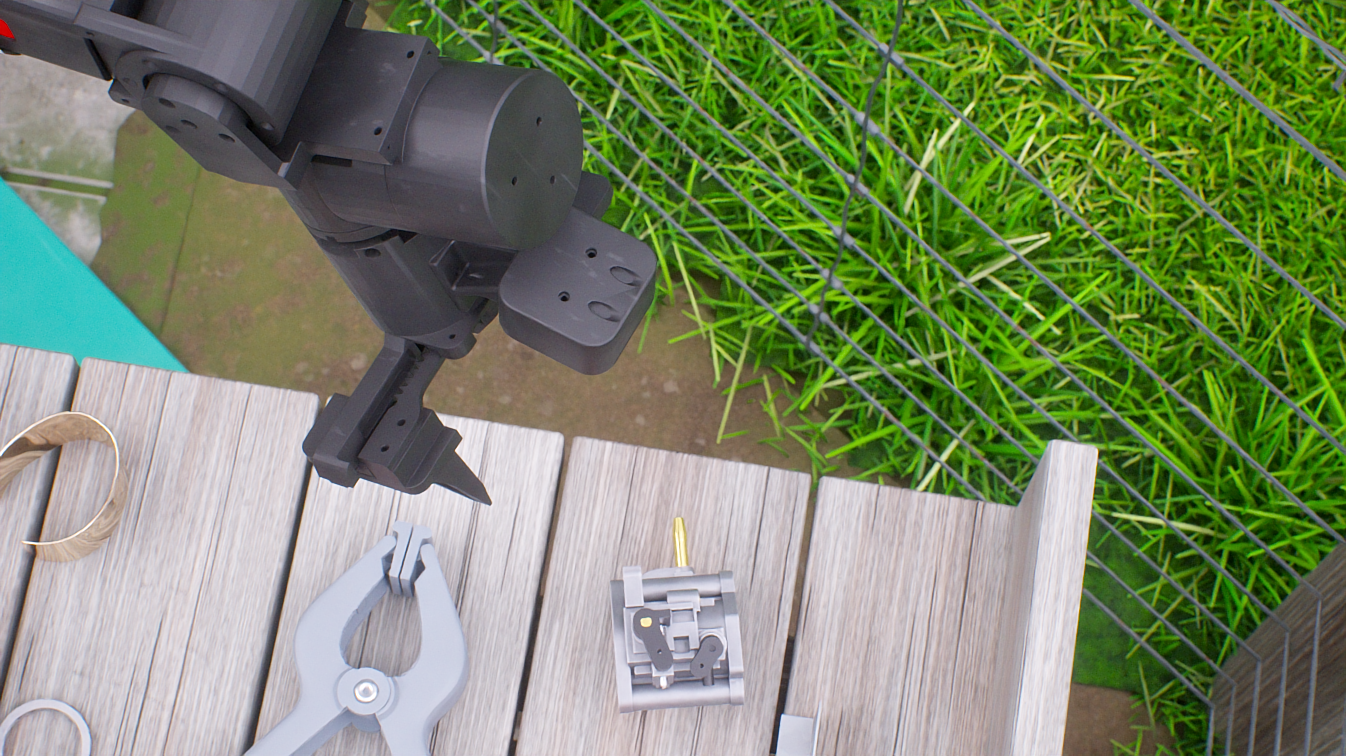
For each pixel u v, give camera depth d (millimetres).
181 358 2186
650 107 2222
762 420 2174
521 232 950
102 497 1319
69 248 2213
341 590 1276
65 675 1293
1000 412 2147
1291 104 2235
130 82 935
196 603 1304
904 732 1288
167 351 2175
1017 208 2168
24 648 1296
